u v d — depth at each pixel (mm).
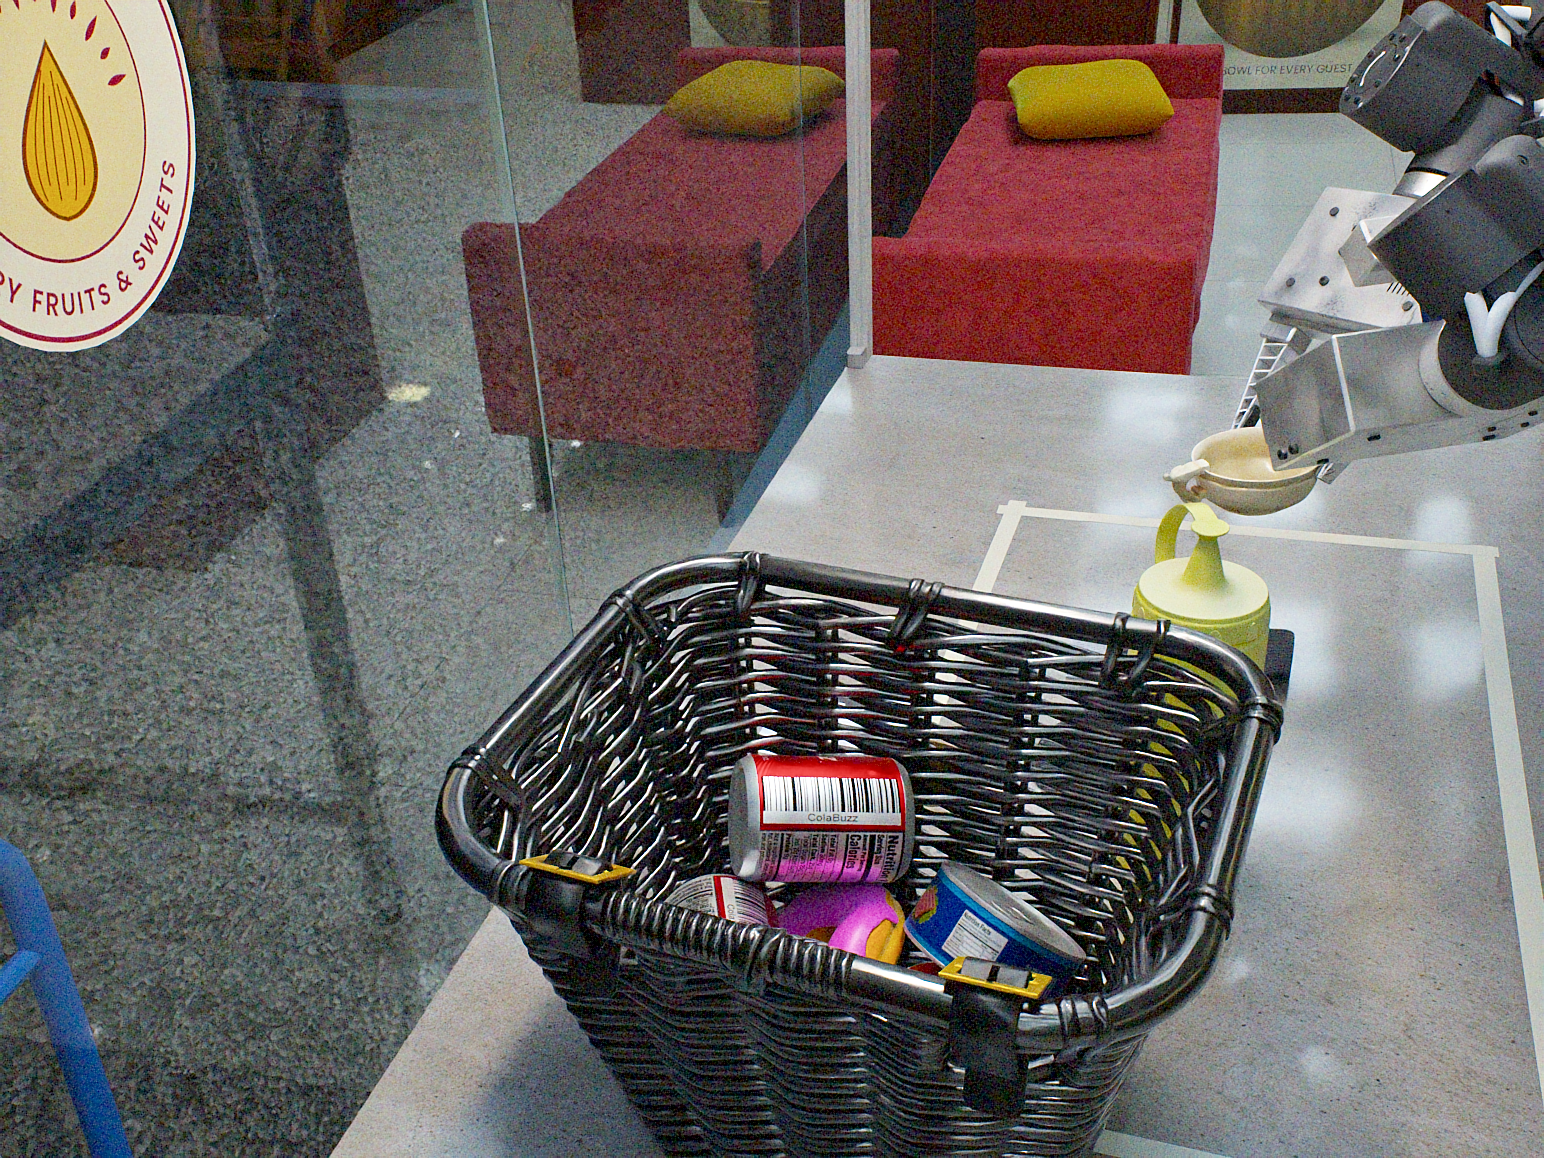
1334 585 1289
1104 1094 677
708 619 919
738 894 849
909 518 1421
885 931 852
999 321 2864
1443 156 1023
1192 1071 880
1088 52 3935
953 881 825
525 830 779
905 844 849
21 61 985
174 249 1132
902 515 1427
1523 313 763
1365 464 1458
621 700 863
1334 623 1243
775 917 861
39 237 1007
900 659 886
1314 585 1290
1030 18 4216
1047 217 3251
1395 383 827
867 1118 733
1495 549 1321
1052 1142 706
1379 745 1113
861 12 1543
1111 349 2837
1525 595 1262
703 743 932
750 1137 792
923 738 892
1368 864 1012
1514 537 1336
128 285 1089
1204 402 1587
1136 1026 614
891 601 886
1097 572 1325
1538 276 767
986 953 806
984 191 3395
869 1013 670
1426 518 1370
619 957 724
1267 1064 882
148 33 1092
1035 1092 668
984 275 2834
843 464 1519
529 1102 884
